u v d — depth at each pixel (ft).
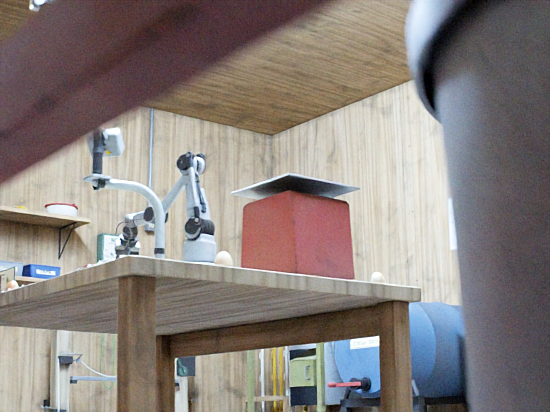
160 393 10.081
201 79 16.542
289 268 7.143
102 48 0.813
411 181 16.405
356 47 15.196
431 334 13.281
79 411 15.706
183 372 16.436
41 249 15.856
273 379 17.494
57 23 0.913
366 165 17.425
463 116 1.250
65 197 16.377
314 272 7.185
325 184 7.498
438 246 15.665
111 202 17.006
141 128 17.778
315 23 14.222
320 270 7.233
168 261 5.969
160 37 0.752
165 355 10.216
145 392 5.729
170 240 17.724
